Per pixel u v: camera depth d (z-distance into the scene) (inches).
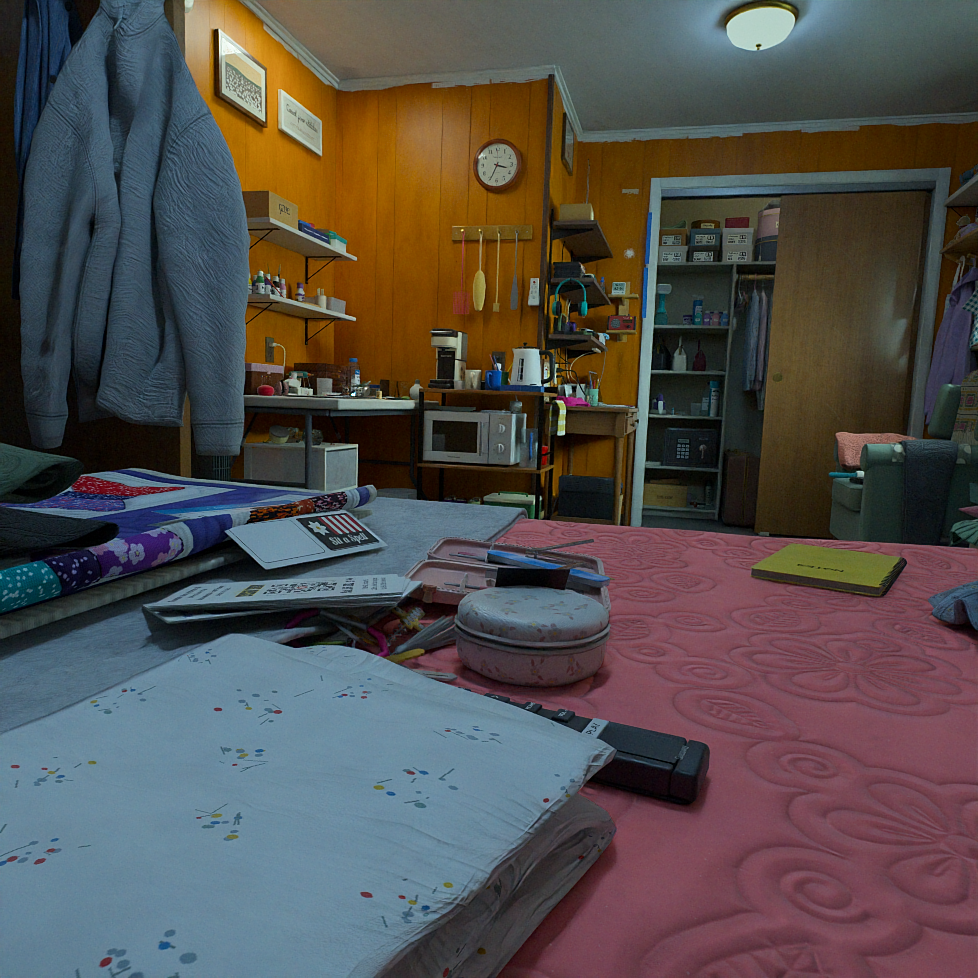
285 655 15.81
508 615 19.29
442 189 153.34
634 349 183.07
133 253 54.54
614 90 155.35
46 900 8.16
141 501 34.58
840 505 146.54
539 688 19.25
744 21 121.50
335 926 7.81
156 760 11.90
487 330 154.29
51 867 8.77
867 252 168.94
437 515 42.69
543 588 22.10
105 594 21.88
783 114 164.73
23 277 53.68
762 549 38.84
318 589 22.13
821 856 12.40
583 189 181.84
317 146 148.66
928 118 162.24
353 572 28.76
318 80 148.93
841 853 12.50
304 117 143.20
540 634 18.80
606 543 39.25
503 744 12.10
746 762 15.61
